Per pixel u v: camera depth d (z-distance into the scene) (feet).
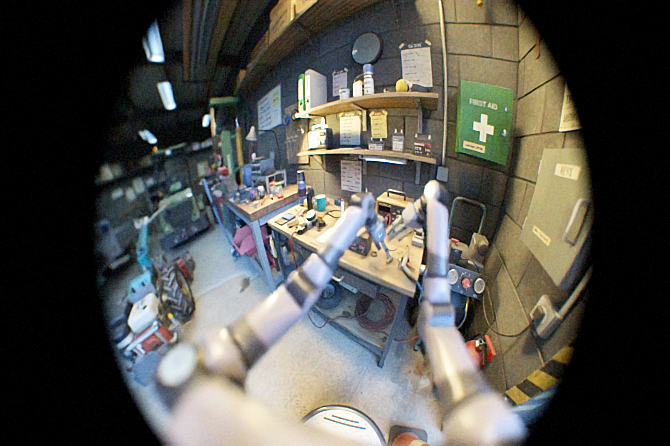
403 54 2.135
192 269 5.233
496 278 1.771
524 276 1.025
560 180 0.445
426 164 2.847
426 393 2.128
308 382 2.626
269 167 4.934
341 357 3.200
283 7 2.136
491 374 1.036
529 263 0.966
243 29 3.941
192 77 3.606
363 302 3.872
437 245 1.136
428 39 1.696
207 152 14.503
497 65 1.114
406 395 2.218
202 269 5.479
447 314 0.905
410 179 3.197
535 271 0.824
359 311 3.627
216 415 0.167
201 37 2.093
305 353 3.254
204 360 0.382
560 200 0.456
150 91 3.279
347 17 2.289
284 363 2.949
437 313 0.935
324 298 3.728
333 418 1.552
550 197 0.584
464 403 0.323
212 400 0.192
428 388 2.206
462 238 2.772
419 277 3.818
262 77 4.721
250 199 4.426
